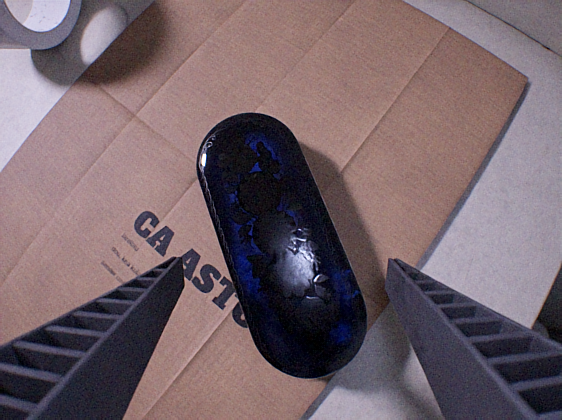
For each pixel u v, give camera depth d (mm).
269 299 167
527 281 187
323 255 170
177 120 230
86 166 228
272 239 174
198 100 232
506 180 204
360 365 186
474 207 202
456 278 193
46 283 210
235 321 194
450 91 217
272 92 228
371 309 189
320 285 166
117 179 223
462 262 194
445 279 193
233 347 190
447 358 75
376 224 200
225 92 232
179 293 126
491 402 55
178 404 184
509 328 75
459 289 191
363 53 230
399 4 239
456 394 69
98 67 249
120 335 78
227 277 201
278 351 161
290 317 163
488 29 233
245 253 174
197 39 246
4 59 272
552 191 199
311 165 213
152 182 220
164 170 221
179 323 196
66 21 260
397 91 221
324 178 210
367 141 214
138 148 227
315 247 171
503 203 200
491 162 208
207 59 240
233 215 179
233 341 191
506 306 185
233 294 198
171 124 229
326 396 183
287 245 172
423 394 178
